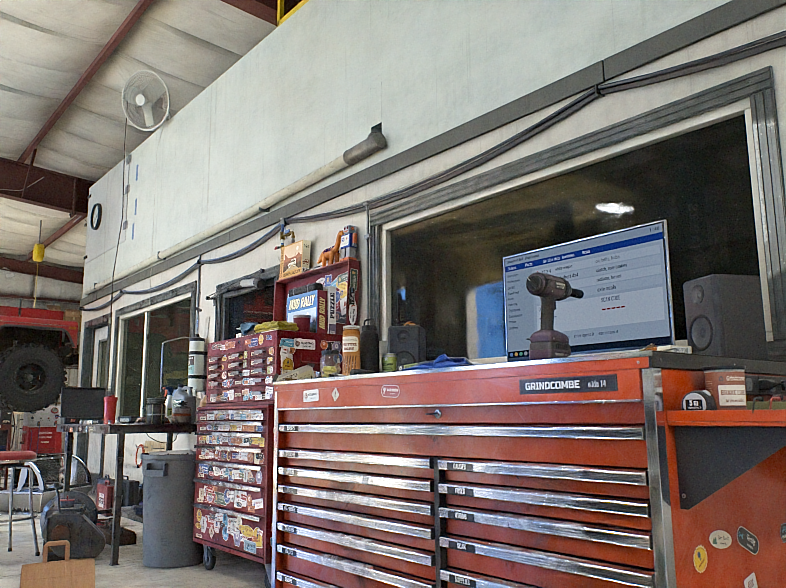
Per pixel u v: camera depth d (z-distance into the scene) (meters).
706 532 1.704
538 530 1.873
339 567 2.546
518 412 1.994
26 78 8.892
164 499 4.524
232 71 6.264
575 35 3.279
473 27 3.834
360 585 2.492
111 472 7.785
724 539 1.747
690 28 2.804
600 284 2.546
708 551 1.699
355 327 3.087
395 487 2.345
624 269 2.475
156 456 4.549
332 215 4.705
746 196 5.003
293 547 2.814
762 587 1.830
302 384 2.843
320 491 2.687
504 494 1.975
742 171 4.480
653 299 2.376
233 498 4.110
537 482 1.929
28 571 3.474
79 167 11.509
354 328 3.084
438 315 5.295
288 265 4.989
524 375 1.948
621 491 1.727
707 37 2.759
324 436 2.758
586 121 3.190
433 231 5.380
